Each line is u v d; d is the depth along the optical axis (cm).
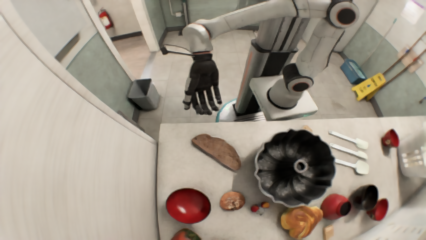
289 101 62.9
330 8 21.7
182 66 188.2
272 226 35.8
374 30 123.5
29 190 6.0
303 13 26.0
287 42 55.7
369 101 174.8
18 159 5.8
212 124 51.7
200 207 37.5
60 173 11.2
